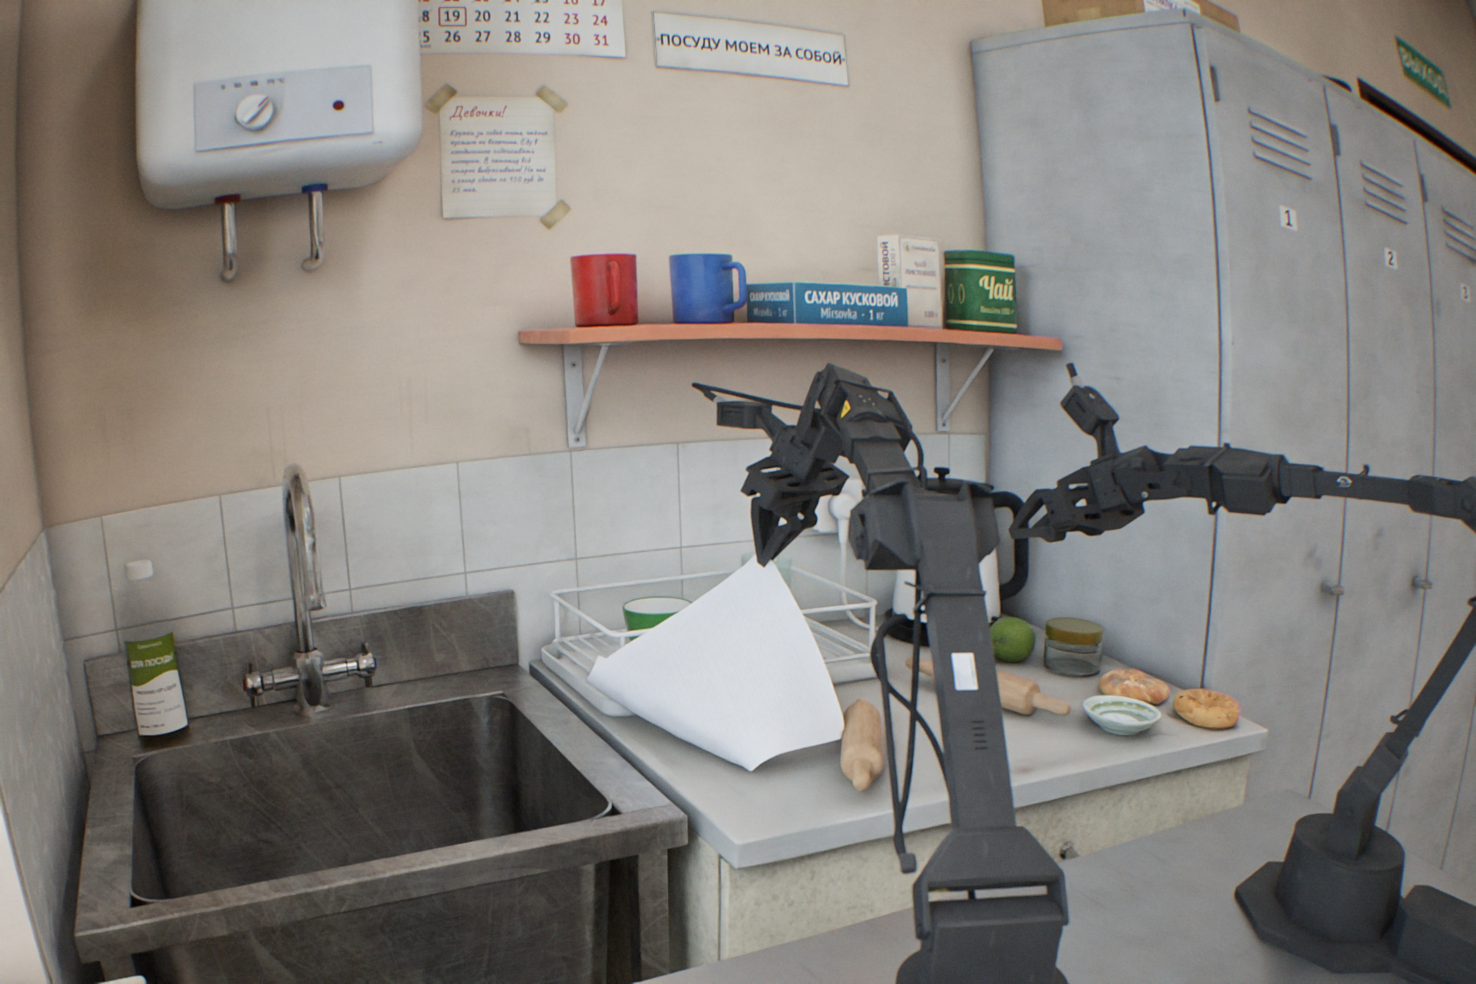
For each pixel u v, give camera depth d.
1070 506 0.991
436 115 1.235
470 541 1.476
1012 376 1.573
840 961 0.952
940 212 1.493
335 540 1.417
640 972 1.163
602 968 1.190
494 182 1.295
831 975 0.934
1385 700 1.515
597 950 1.169
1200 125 1.052
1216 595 1.300
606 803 1.139
